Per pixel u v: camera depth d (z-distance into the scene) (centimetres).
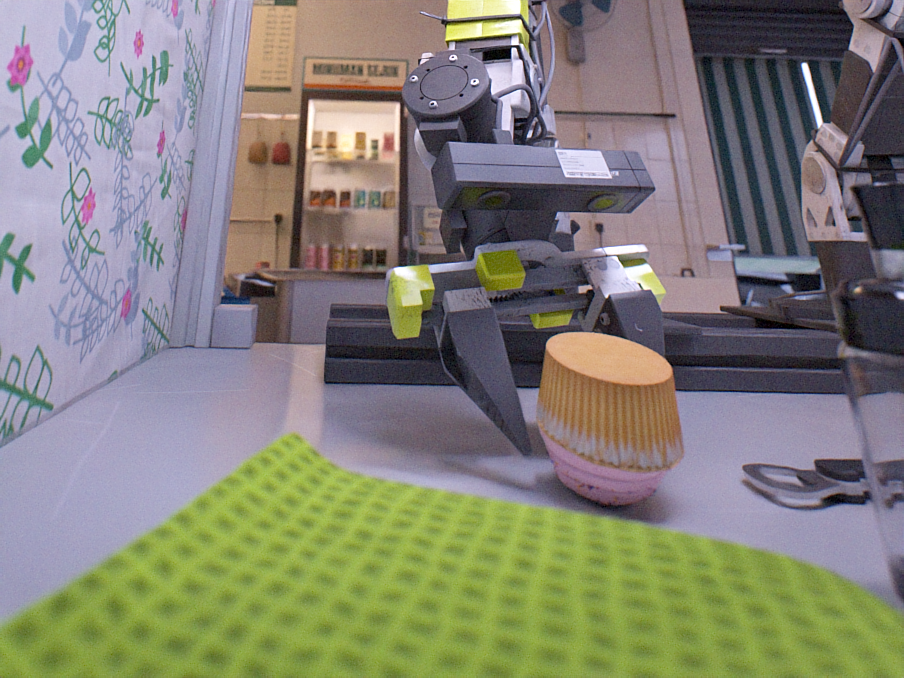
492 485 26.7
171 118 56.1
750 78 646.7
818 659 9.5
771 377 46.2
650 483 24.3
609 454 24.0
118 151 43.4
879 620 10.9
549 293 35.7
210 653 9.3
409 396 41.9
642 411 24.3
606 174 33.4
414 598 10.8
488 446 31.9
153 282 52.7
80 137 37.2
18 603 17.3
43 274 33.2
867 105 54.5
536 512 14.6
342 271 211.2
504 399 27.9
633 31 412.2
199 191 63.6
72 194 36.4
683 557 12.5
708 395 44.6
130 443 30.9
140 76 47.4
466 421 36.3
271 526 13.4
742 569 12.2
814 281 622.6
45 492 24.8
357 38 406.8
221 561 11.9
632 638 9.9
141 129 48.1
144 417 35.4
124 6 43.5
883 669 9.3
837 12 422.1
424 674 8.9
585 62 403.0
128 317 46.8
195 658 9.2
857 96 55.1
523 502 25.0
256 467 15.4
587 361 26.4
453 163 31.6
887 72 53.2
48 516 22.7
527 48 51.3
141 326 50.0
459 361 30.8
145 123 49.0
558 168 33.0
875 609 11.3
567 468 25.2
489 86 36.8
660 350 30.1
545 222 34.5
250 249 354.8
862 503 25.6
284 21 409.9
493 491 26.0
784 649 9.7
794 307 54.4
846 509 25.2
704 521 23.7
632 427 24.1
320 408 38.3
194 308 60.1
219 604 10.5
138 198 48.0
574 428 24.9
